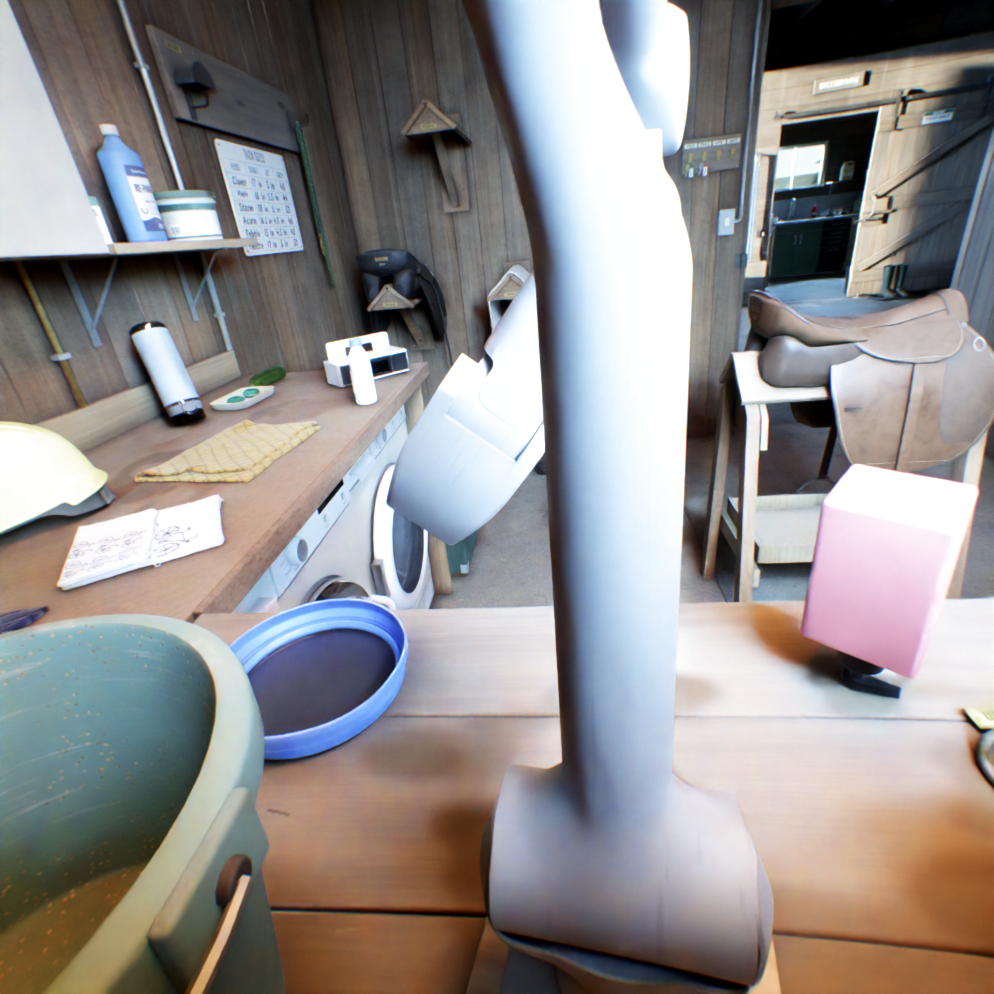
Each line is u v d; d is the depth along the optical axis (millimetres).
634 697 193
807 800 387
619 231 138
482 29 134
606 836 218
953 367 1400
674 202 144
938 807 378
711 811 236
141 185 1325
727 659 512
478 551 2444
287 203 2326
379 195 3020
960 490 391
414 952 328
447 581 2154
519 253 3081
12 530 921
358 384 1393
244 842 200
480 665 535
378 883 364
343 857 381
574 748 213
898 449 1464
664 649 190
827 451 1863
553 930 232
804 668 494
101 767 332
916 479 410
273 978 286
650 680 192
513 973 284
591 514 170
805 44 9191
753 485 1557
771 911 234
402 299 2710
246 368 1979
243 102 2012
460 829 390
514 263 3074
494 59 136
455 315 3252
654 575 177
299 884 368
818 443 3166
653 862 218
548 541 2466
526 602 2082
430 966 322
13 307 1163
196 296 1680
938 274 7218
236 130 1956
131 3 1554
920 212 6953
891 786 392
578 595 184
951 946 314
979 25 8969
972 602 554
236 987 239
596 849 221
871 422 1452
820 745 424
